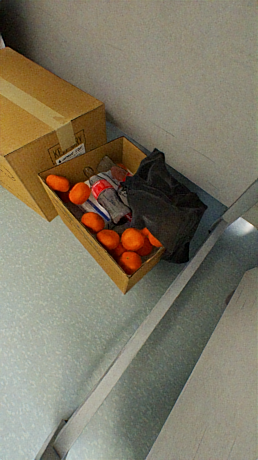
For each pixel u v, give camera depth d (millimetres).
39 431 364
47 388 396
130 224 419
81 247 560
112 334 463
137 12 401
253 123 388
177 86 444
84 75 625
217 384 290
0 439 351
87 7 468
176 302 526
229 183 517
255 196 446
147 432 388
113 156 541
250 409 214
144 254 423
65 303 480
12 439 354
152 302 516
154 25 395
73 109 453
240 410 224
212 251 626
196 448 239
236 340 328
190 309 523
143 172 441
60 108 447
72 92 489
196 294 546
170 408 412
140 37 429
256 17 294
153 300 519
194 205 436
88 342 447
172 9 358
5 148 359
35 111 425
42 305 470
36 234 558
